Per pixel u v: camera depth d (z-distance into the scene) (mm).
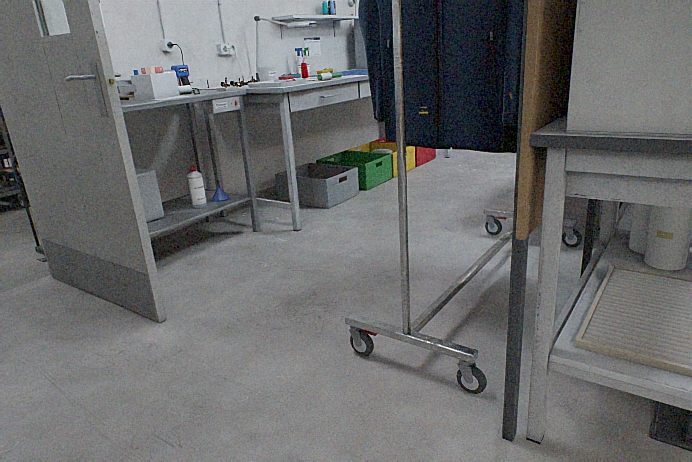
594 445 1393
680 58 940
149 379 1819
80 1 1779
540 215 1306
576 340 1320
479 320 2051
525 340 1895
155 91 2618
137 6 2931
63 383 1830
